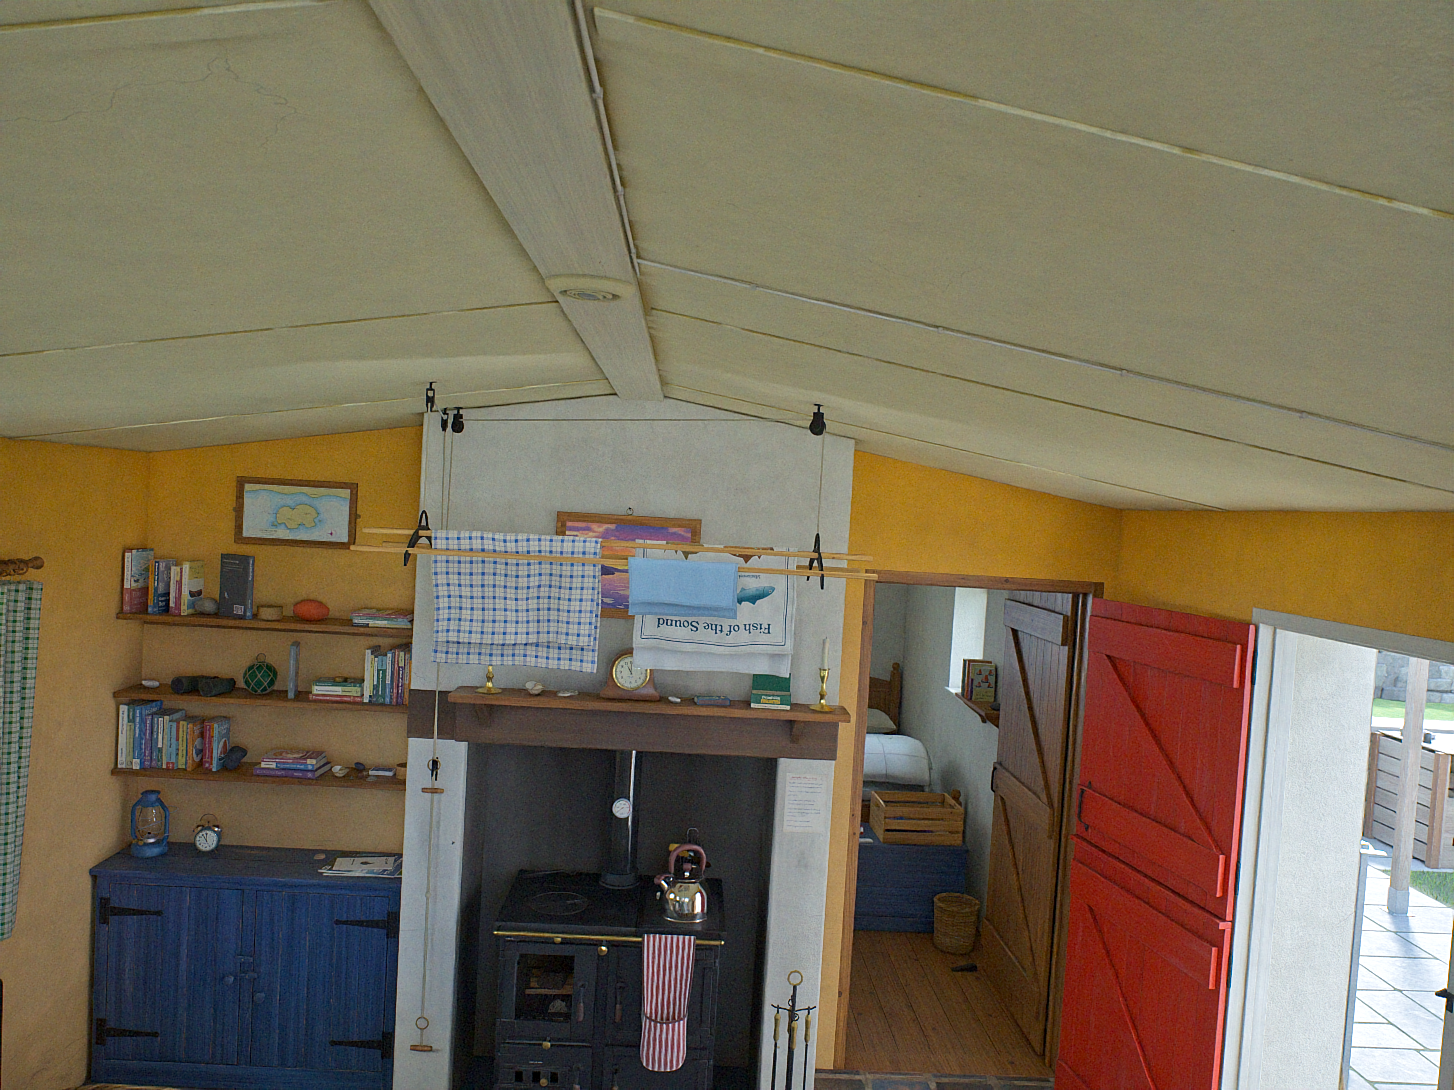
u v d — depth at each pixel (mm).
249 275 1606
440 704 3672
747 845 4173
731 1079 4100
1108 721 3828
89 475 3643
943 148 938
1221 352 1426
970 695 5719
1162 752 3491
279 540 4064
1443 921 6292
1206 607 3460
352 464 4075
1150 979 3507
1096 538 4184
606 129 1049
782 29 780
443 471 3607
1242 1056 3169
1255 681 3134
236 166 1147
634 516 3650
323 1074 3839
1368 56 643
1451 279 976
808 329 1908
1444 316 1081
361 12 829
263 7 807
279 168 1166
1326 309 1145
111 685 3862
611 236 1432
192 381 2516
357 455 4075
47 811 3504
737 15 774
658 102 978
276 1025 3826
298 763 3936
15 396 2468
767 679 3656
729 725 3688
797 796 3727
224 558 3963
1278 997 3225
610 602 3672
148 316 1804
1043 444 2755
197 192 1215
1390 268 983
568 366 2902
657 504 3672
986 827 5746
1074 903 3985
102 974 3798
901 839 5708
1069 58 729
